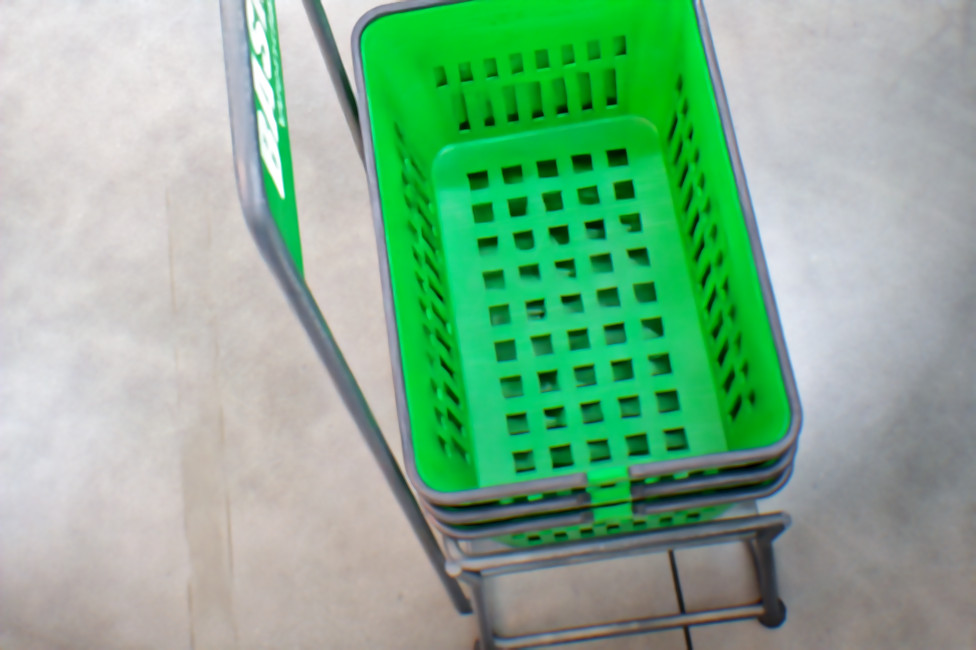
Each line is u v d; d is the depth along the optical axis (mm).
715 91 1553
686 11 1618
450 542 1673
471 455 1676
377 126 1610
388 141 1642
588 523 1540
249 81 1040
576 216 1770
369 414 1355
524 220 1776
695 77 1612
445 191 1803
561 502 1480
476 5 1639
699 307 1707
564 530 1660
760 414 1519
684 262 1733
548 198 1916
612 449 1665
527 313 1799
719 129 1547
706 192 1621
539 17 1662
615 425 1674
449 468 1567
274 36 1217
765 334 1470
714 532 1643
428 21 1652
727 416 1645
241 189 1014
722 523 1644
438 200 1799
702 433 1659
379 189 1562
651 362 1758
